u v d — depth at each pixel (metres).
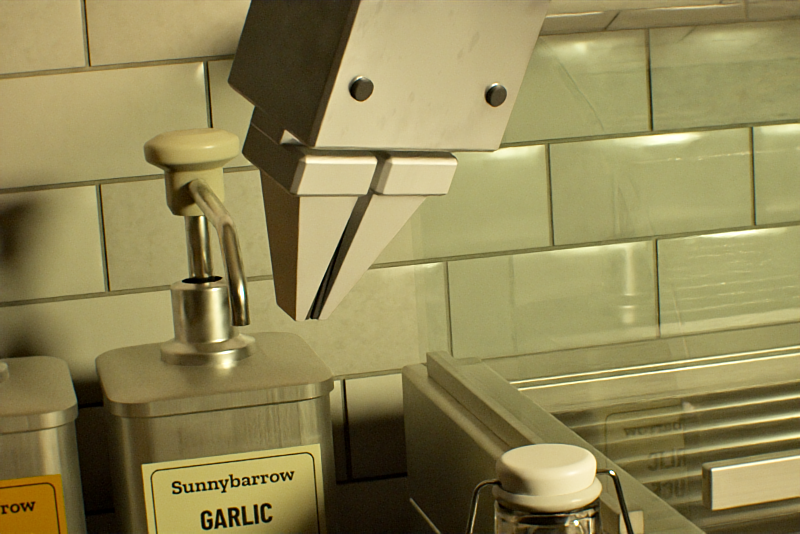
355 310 1.225
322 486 1.005
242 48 0.458
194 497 0.988
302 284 0.482
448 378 1.025
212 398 0.979
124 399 0.976
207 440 0.985
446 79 0.456
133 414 0.973
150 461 0.980
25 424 0.957
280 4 0.446
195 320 1.024
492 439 0.930
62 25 1.146
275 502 1.000
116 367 1.041
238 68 0.460
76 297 1.182
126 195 1.174
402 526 1.259
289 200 0.465
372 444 1.243
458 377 1.007
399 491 1.253
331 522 1.017
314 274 0.482
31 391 0.986
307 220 0.467
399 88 0.447
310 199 0.463
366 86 0.437
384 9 0.431
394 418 1.243
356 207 0.481
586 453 0.581
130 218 1.177
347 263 0.487
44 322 1.175
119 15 1.154
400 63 0.443
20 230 1.161
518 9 0.459
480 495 0.945
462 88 0.461
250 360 1.026
